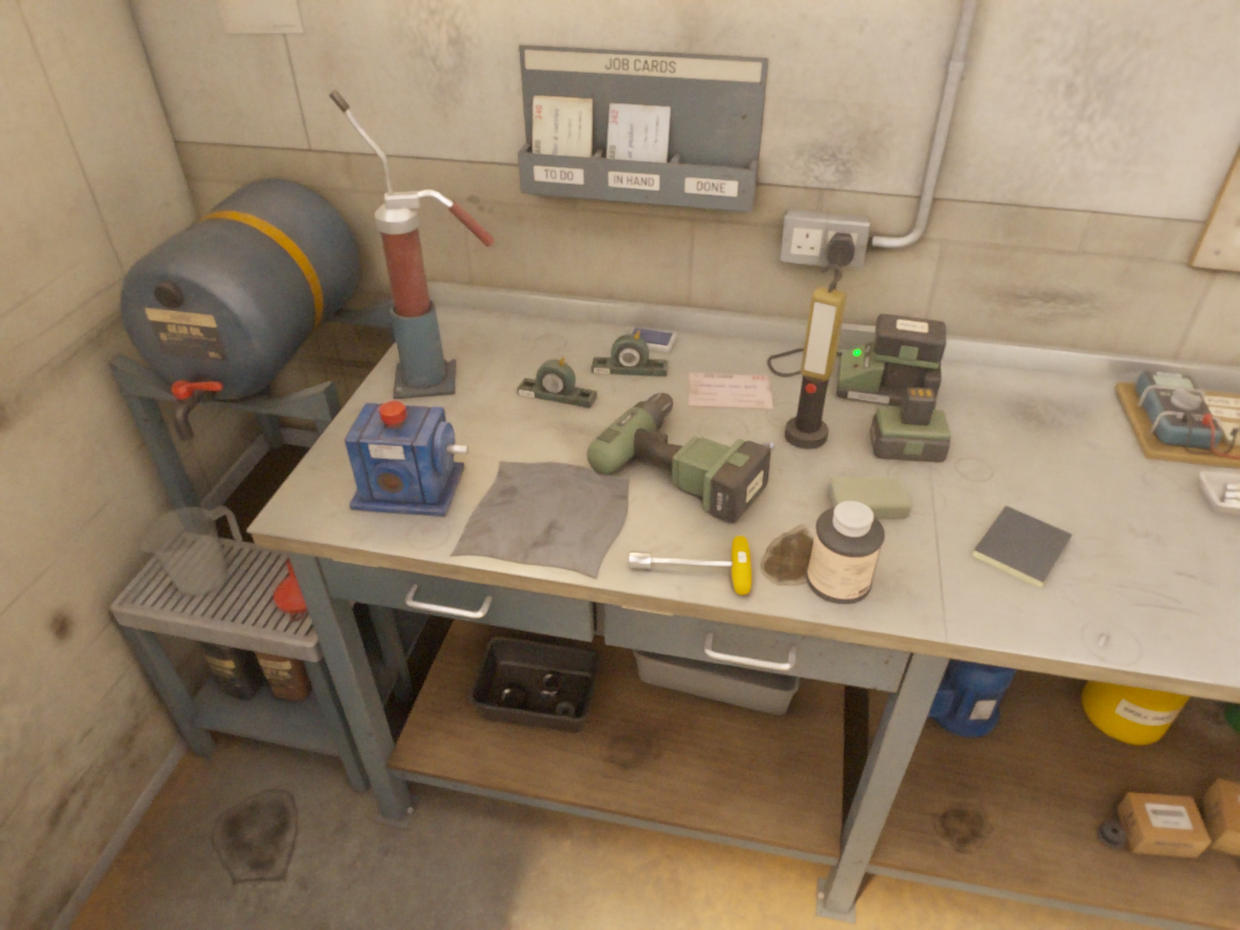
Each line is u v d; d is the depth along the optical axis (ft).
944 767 5.581
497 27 4.689
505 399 4.989
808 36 4.395
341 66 5.009
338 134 5.286
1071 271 4.867
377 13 4.773
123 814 5.915
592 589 3.894
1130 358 5.053
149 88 5.273
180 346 4.803
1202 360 5.029
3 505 4.641
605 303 5.564
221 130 5.433
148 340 4.827
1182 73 4.136
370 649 6.721
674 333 5.481
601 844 5.957
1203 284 4.751
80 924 5.513
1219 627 3.661
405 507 4.212
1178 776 5.511
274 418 6.751
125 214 5.229
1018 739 5.737
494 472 4.479
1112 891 4.946
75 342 4.985
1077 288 4.922
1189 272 4.727
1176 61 4.110
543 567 3.953
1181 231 4.600
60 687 5.210
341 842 5.965
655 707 5.950
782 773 5.556
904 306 5.220
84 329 5.038
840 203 4.907
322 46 4.956
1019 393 5.029
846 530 3.591
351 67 5.000
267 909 5.606
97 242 5.044
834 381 5.127
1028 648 3.582
